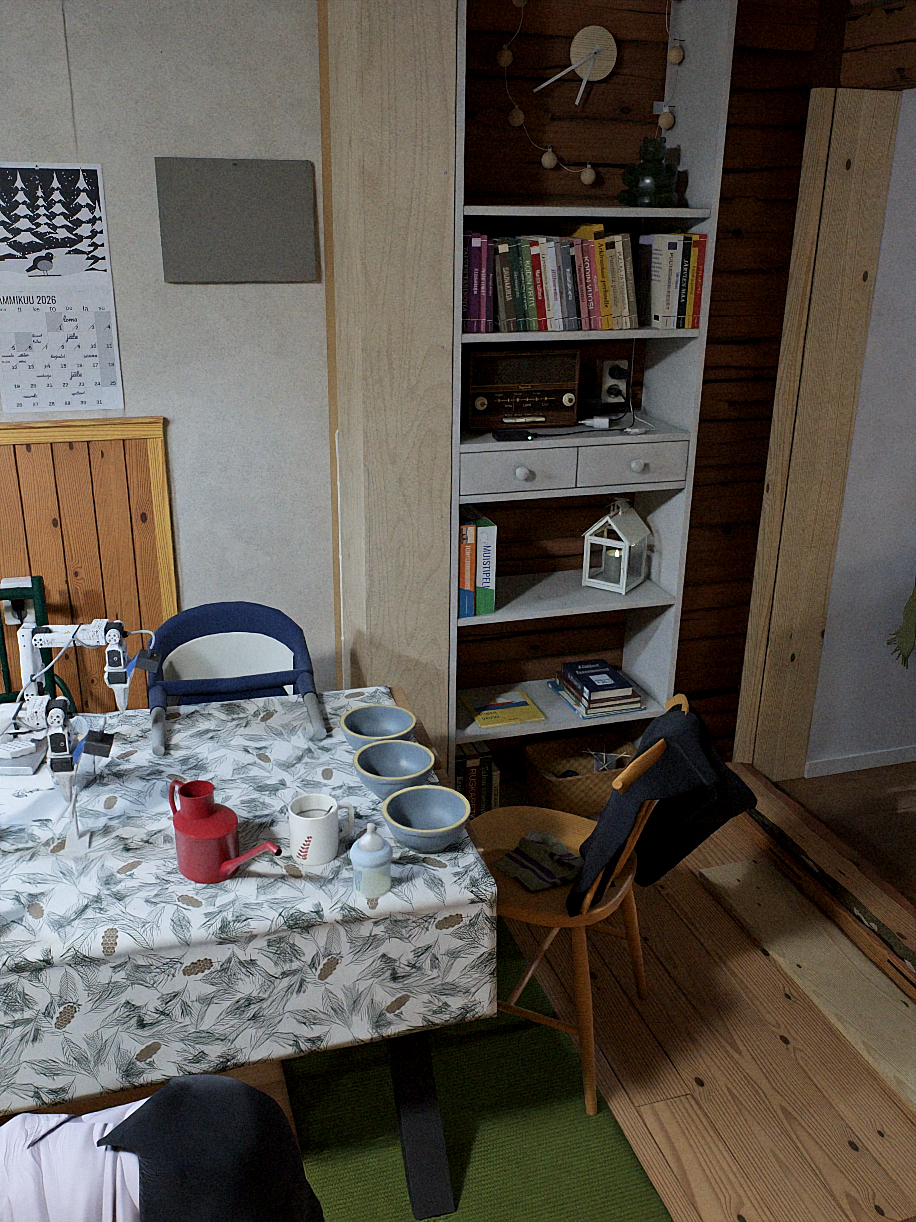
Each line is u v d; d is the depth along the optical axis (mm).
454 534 2759
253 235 2758
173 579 3004
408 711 2212
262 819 1954
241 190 2719
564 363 2837
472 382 2773
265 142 2716
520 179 2812
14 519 2830
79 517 2878
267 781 2080
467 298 2581
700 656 3511
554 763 3388
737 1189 2131
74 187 2619
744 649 3550
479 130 2742
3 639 2764
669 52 2709
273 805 1999
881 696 3627
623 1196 2107
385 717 2237
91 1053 1692
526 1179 2139
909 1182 2153
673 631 3066
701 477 3282
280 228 2773
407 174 2423
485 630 3237
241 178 2711
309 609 3180
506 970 2712
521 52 2708
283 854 1853
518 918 2217
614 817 2064
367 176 2398
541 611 2916
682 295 2740
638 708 3138
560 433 2828
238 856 1802
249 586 3101
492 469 2732
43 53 2510
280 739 2238
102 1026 1680
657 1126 2272
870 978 2682
